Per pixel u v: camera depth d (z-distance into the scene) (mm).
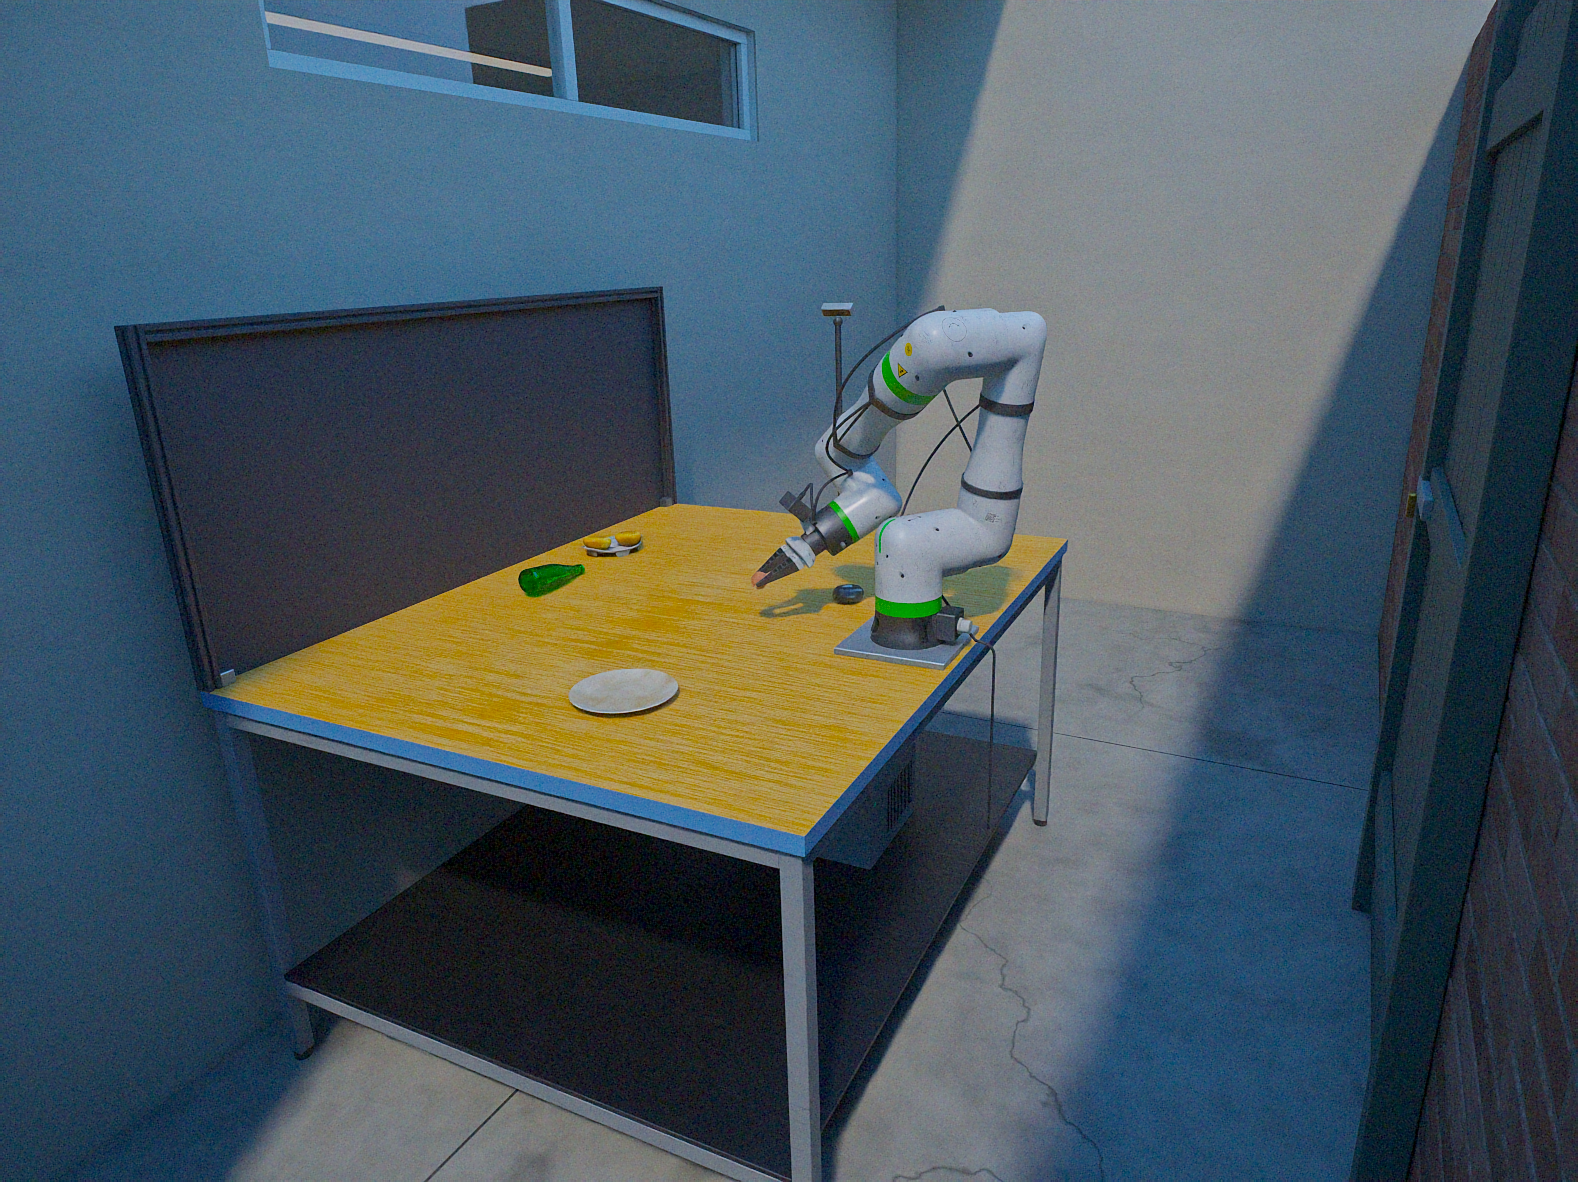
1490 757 1413
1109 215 4470
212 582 1987
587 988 2112
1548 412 1271
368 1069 2228
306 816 2384
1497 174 2016
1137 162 4359
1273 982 2403
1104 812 3145
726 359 3737
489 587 2567
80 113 1795
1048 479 4937
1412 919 1526
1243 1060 2178
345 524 2249
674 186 3334
